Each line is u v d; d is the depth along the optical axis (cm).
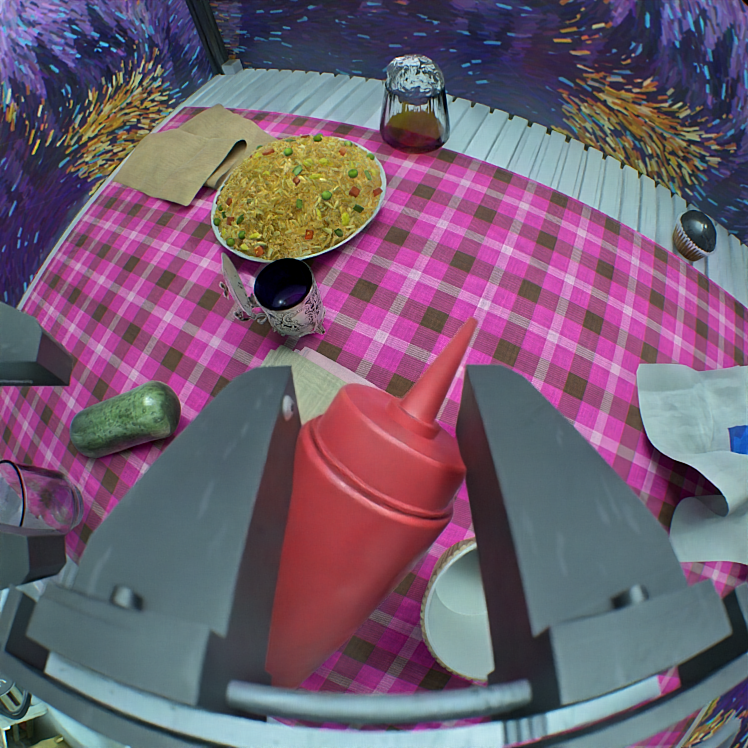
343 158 37.6
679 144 34.1
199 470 7.4
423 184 43.0
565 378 34.7
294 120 49.2
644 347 34.9
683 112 29.3
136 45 38.4
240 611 5.5
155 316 40.3
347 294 39.0
